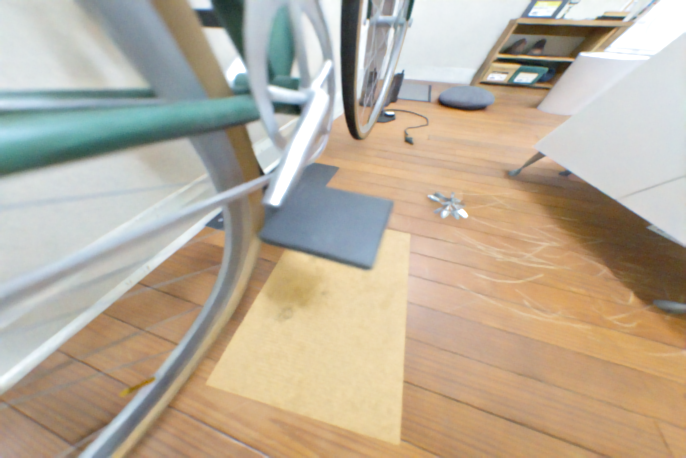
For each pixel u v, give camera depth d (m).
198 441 0.242
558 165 0.749
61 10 0.212
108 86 0.265
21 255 0.253
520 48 1.277
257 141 0.585
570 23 1.120
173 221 0.103
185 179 0.421
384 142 0.852
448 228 0.504
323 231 0.125
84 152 0.061
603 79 0.951
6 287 0.061
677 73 0.339
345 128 0.950
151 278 0.389
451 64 1.650
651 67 0.366
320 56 0.719
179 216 0.105
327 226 0.128
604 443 0.249
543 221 0.531
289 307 0.353
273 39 0.159
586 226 0.522
